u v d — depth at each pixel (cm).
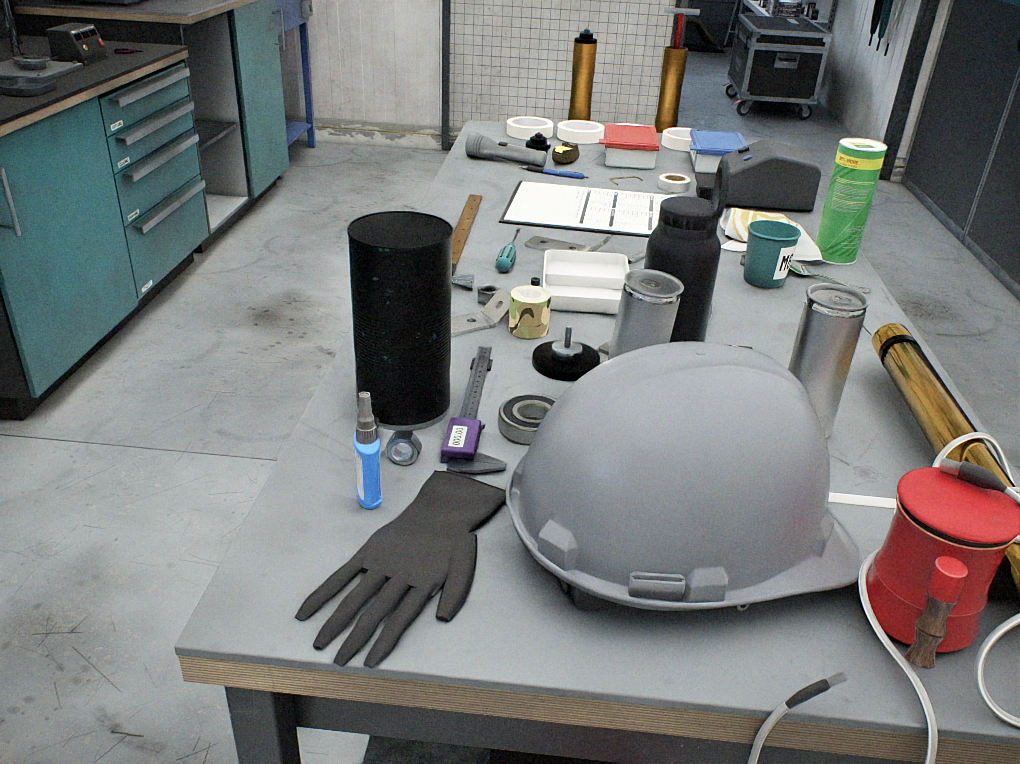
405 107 477.2
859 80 553.9
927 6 427.0
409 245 87.4
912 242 388.9
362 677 62.1
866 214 128.3
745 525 61.3
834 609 68.3
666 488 60.1
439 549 71.0
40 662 165.8
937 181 422.3
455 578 68.1
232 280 321.2
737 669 62.6
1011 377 282.6
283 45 382.5
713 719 60.8
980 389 274.7
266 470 221.5
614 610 67.2
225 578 68.3
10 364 224.5
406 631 64.4
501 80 465.1
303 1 429.5
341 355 100.4
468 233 135.6
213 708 158.6
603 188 159.3
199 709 158.2
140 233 277.4
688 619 66.7
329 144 484.6
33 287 224.0
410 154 474.6
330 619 64.3
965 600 62.1
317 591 66.6
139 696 160.1
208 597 66.5
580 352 99.0
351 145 484.8
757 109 609.7
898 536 63.4
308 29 461.0
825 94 628.5
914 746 60.3
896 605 64.3
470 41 456.2
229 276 324.2
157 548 194.7
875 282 126.4
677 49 196.4
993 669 63.7
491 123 197.4
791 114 600.8
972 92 392.8
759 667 62.9
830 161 500.1
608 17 438.5
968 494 62.9
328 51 466.0
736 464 60.3
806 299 83.4
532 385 96.4
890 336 97.5
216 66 345.2
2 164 207.7
